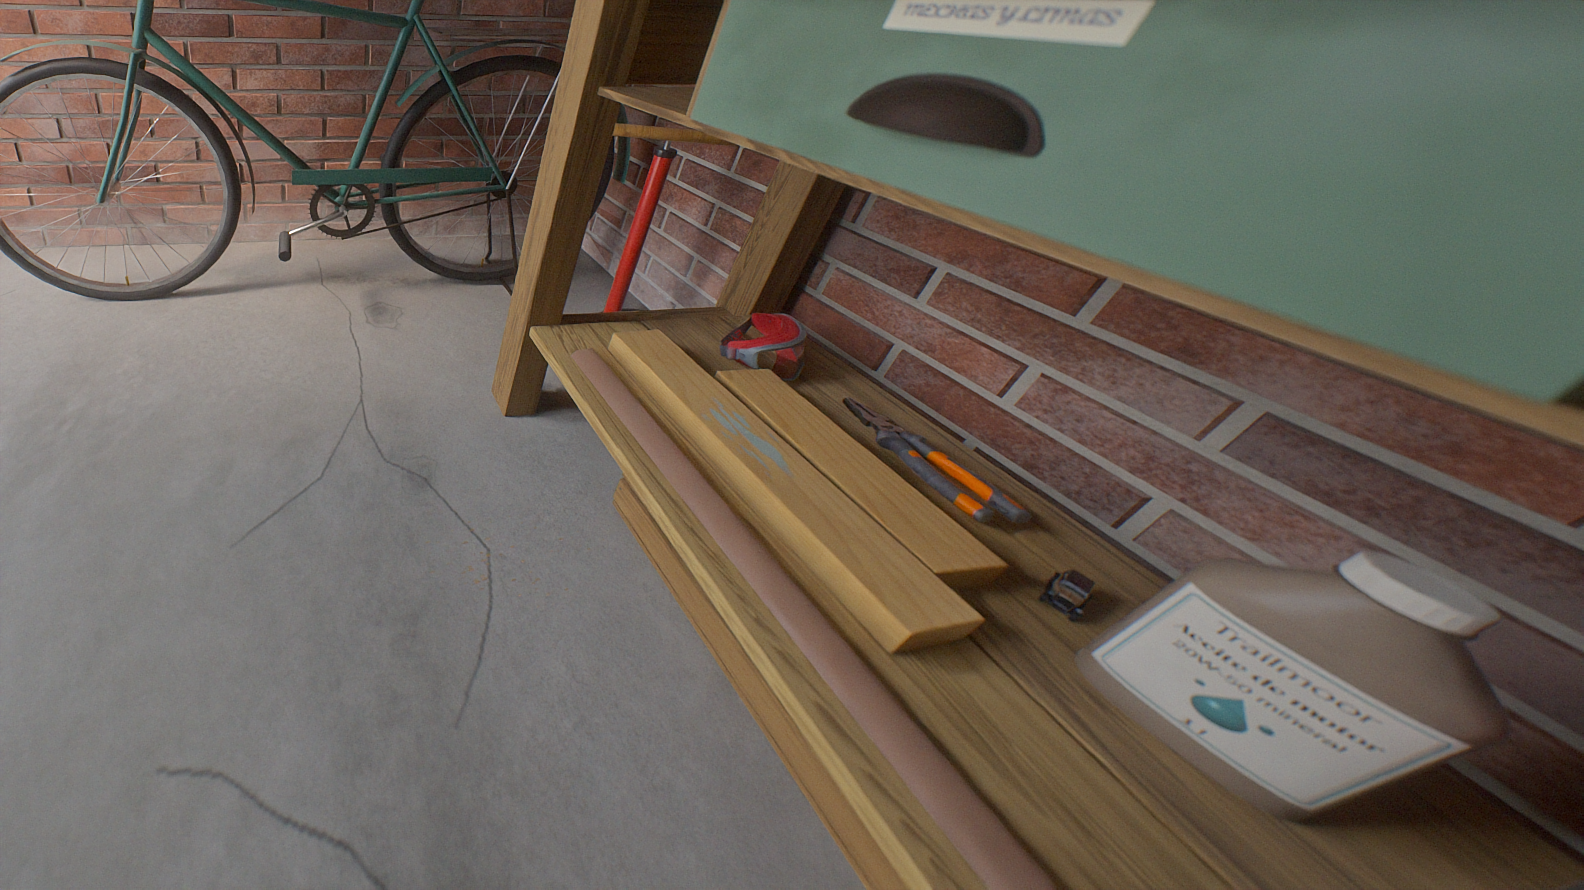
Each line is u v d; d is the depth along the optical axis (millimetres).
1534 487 381
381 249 1593
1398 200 186
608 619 669
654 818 508
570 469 877
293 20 1328
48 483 826
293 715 572
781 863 484
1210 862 347
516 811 510
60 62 1025
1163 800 373
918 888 339
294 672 608
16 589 682
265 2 1023
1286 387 475
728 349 783
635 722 575
